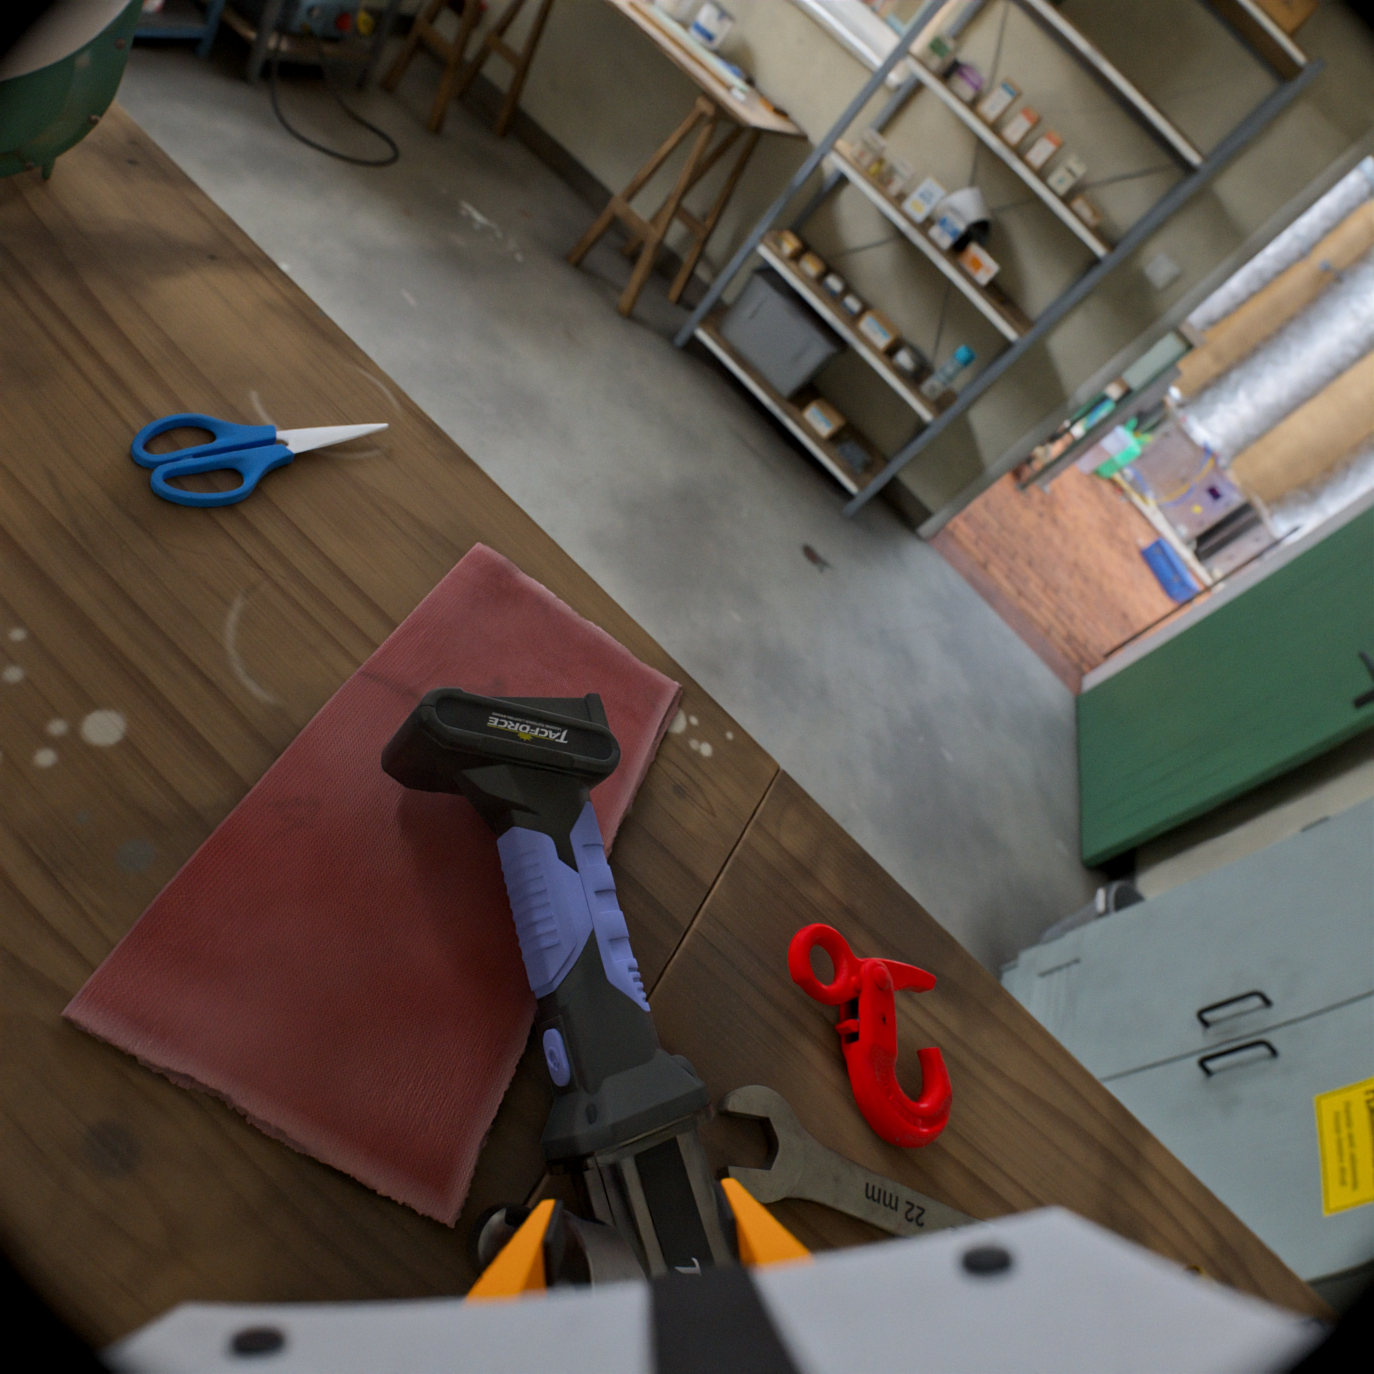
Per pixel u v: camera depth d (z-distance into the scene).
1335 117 2.024
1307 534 2.780
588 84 2.903
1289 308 6.362
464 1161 0.273
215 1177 0.229
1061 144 2.173
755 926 0.418
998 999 0.502
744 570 2.305
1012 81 2.131
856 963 0.419
